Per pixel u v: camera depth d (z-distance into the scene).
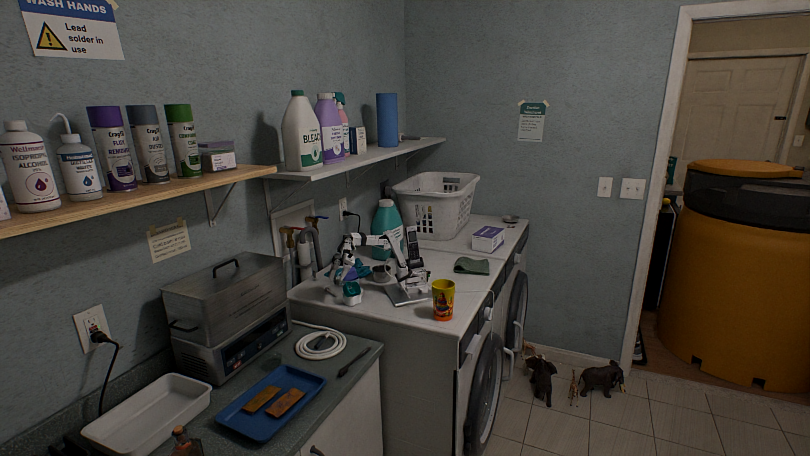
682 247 2.703
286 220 1.740
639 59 2.094
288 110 1.416
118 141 0.972
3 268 0.911
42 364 0.999
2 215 0.778
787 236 2.217
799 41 4.012
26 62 0.907
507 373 2.427
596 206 2.384
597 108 2.235
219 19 1.338
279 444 1.017
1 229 0.730
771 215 2.218
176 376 1.192
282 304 1.419
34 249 0.958
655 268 3.254
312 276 1.773
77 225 1.033
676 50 2.009
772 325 2.347
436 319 1.410
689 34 1.984
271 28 1.546
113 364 1.057
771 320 2.342
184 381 1.182
